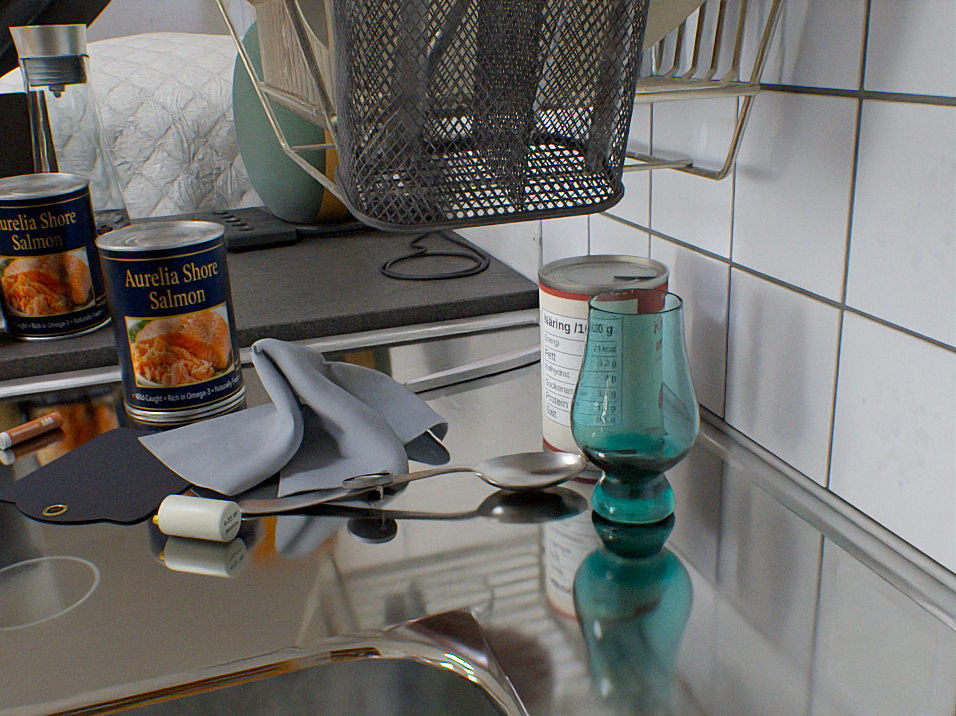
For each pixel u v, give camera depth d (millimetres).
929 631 399
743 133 480
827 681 373
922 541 436
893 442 445
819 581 438
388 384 630
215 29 3873
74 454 604
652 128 625
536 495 529
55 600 450
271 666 401
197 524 487
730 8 520
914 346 423
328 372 623
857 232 448
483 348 771
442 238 1087
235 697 398
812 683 372
